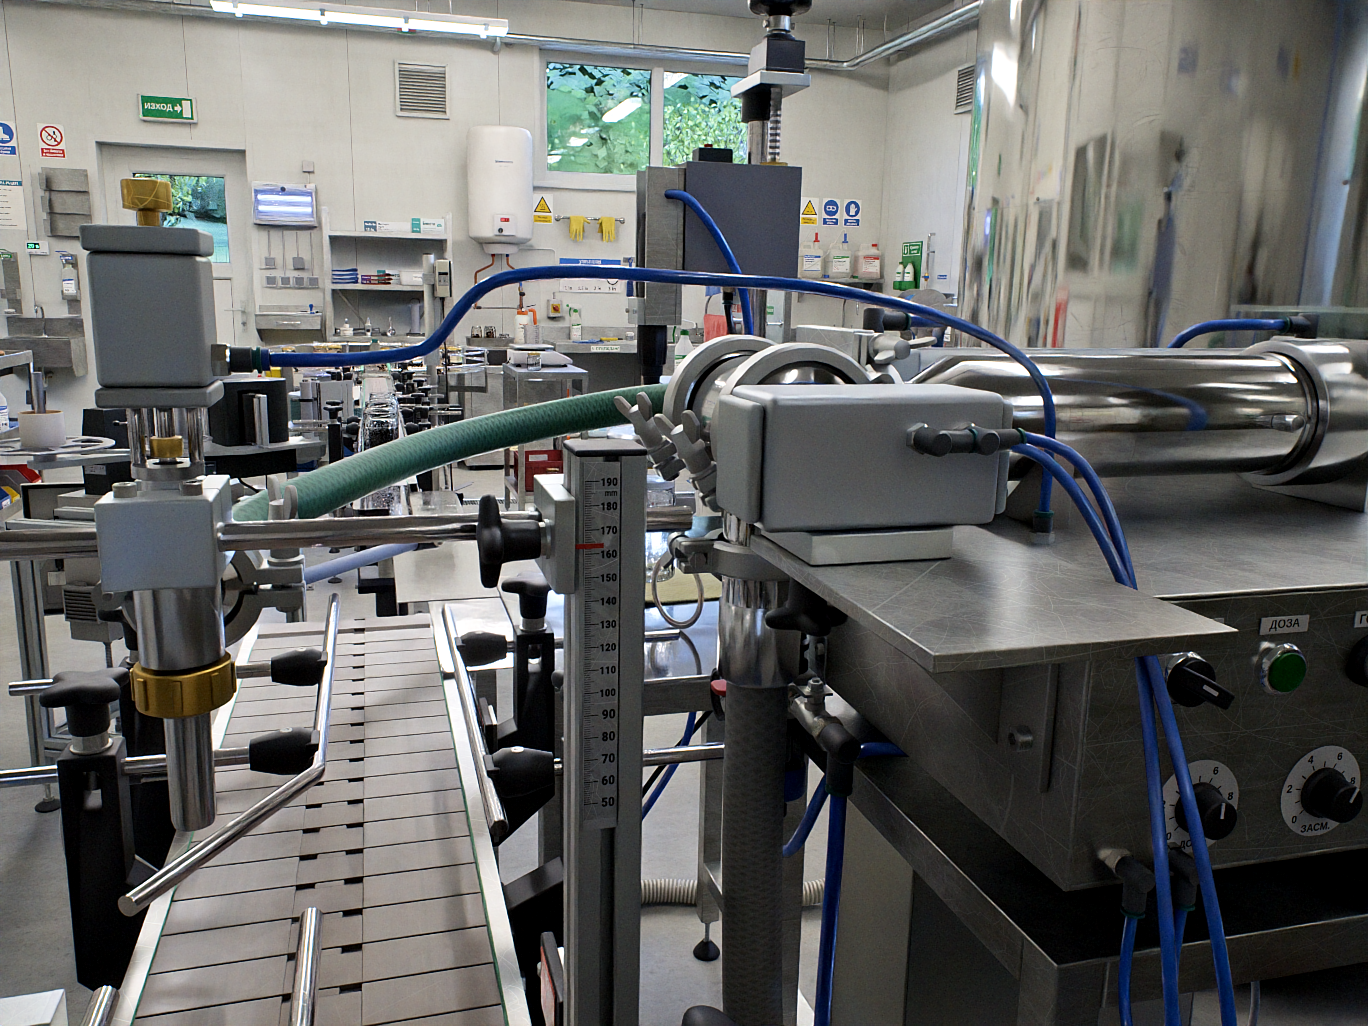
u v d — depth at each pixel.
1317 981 2.000
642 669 0.452
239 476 2.476
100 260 0.408
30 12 6.631
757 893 0.704
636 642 0.448
